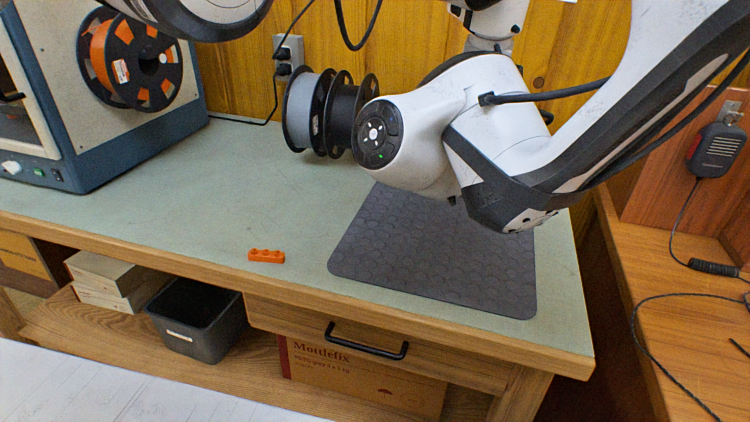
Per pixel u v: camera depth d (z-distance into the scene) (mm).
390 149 379
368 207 830
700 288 685
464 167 381
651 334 599
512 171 347
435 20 938
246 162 981
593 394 819
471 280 662
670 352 574
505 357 580
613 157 328
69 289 1350
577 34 872
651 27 251
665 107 280
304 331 738
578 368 550
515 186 337
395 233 760
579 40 877
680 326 614
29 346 537
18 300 1587
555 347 563
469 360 651
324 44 1044
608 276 866
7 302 1158
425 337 606
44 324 1229
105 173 856
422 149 394
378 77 1049
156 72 842
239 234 746
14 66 666
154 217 780
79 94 771
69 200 818
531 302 626
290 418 469
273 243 728
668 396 517
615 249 775
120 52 752
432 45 969
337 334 715
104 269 1218
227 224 770
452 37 949
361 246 724
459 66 386
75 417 461
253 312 753
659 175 773
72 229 740
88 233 732
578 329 589
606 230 845
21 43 660
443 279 661
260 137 1104
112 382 498
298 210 818
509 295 637
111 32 726
